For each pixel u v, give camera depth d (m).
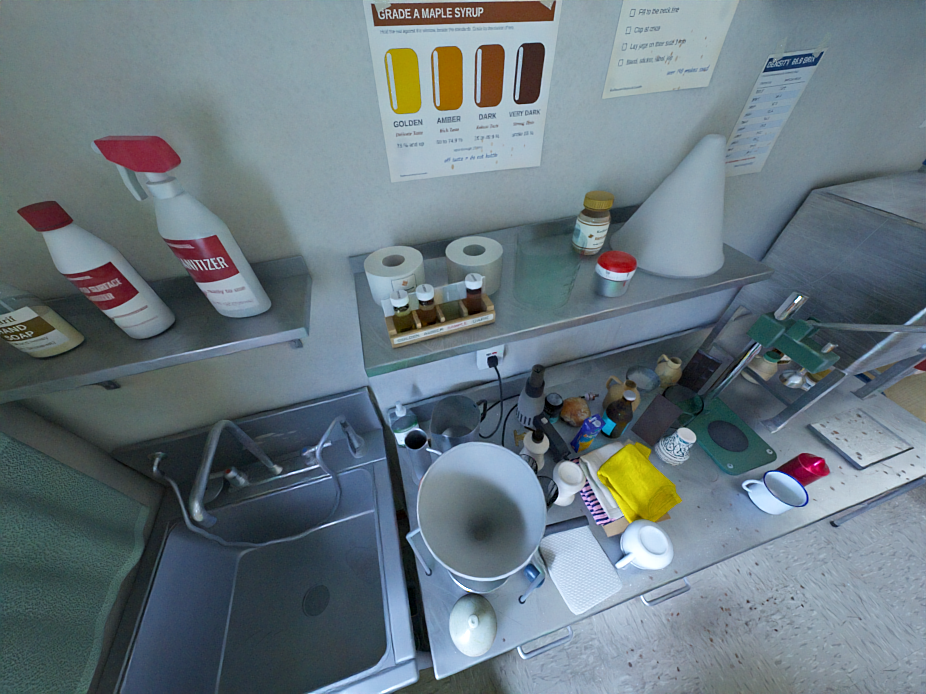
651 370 1.110
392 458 1.207
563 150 0.595
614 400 0.988
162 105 0.411
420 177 0.557
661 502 0.838
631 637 1.294
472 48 0.458
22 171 0.416
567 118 0.559
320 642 0.904
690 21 0.511
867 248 0.710
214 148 0.454
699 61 0.554
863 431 0.955
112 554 0.645
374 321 0.534
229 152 0.462
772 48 0.576
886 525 1.528
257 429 0.851
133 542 0.689
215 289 0.480
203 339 0.491
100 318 0.540
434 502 0.552
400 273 0.512
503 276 0.609
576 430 1.010
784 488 0.829
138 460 0.805
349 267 0.634
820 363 0.686
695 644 1.272
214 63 0.399
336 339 0.747
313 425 0.906
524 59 0.484
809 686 1.181
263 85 0.424
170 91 0.404
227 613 0.954
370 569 1.020
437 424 0.957
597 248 0.632
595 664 1.245
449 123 0.513
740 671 1.215
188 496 0.889
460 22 0.436
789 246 0.844
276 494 0.885
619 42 0.504
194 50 0.387
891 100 0.728
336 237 0.587
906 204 0.705
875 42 0.623
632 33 0.500
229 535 0.971
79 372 0.453
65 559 0.576
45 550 0.550
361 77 0.446
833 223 0.753
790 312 0.726
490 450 0.583
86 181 0.440
